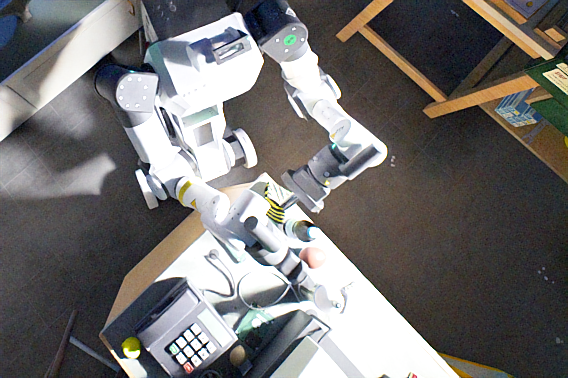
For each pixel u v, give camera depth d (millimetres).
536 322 1855
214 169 1490
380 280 1914
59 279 1921
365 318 1057
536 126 1932
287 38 971
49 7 1670
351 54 2263
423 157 2089
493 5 1423
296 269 877
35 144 2117
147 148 996
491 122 2143
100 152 2104
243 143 1917
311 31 2306
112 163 2086
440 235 1973
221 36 860
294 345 951
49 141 2122
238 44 852
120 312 1088
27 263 1942
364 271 1926
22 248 1963
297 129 2136
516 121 1904
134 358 1032
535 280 1909
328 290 942
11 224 1997
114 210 2016
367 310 1063
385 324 1053
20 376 1800
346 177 930
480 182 2049
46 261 1945
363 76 2224
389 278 1916
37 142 2120
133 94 922
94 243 1970
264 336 1038
